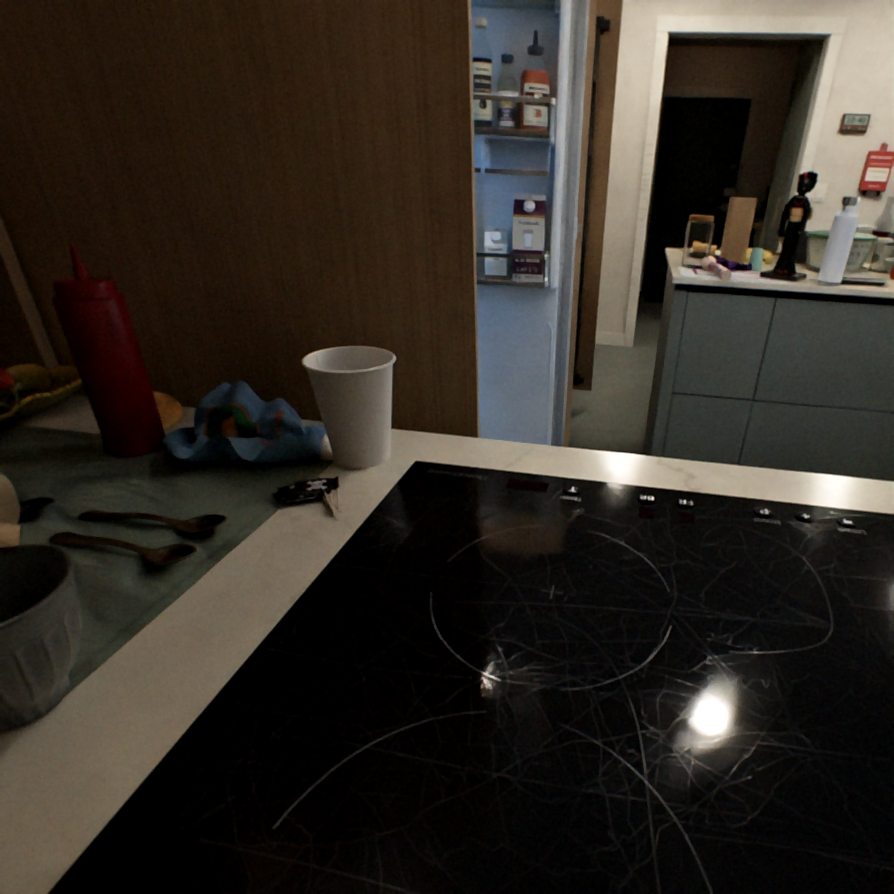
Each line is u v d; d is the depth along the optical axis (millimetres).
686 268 2089
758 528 507
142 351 767
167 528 473
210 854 248
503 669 349
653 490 561
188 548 437
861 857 258
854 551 480
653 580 434
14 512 444
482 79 1470
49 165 661
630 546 473
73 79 620
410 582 419
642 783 286
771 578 442
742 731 316
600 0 2421
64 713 312
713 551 472
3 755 289
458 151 643
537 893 240
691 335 1996
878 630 394
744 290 1945
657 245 6666
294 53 604
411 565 437
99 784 278
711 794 282
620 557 458
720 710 328
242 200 674
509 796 277
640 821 269
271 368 773
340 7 584
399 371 771
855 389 1993
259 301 730
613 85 2555
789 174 3974
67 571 298
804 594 426
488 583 422
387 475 574
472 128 640
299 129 637
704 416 2128
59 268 717
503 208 1707
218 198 673
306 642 362
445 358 760
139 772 284
